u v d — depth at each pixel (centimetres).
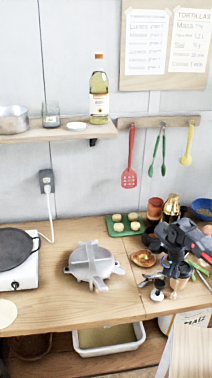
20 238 123.7
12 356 150.6
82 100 118.3
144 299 108.2
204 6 103.3
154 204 136.5
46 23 99.7
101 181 142.5
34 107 116.7
